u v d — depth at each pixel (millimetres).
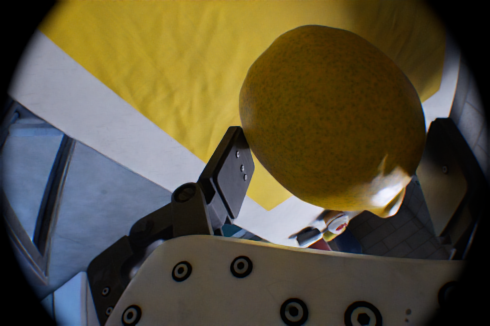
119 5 148
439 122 75
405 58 294
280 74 75
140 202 1356
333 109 67
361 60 66
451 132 67
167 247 58
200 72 210
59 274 1582
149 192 1325
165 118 230
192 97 225
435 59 320
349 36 72
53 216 504
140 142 240
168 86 208
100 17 149
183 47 189
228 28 191
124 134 226
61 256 1436
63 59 157
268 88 78
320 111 69
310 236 603
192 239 58
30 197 1019
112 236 1487
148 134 237
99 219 1325
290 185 92
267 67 79
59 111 183
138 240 77
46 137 862
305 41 73
